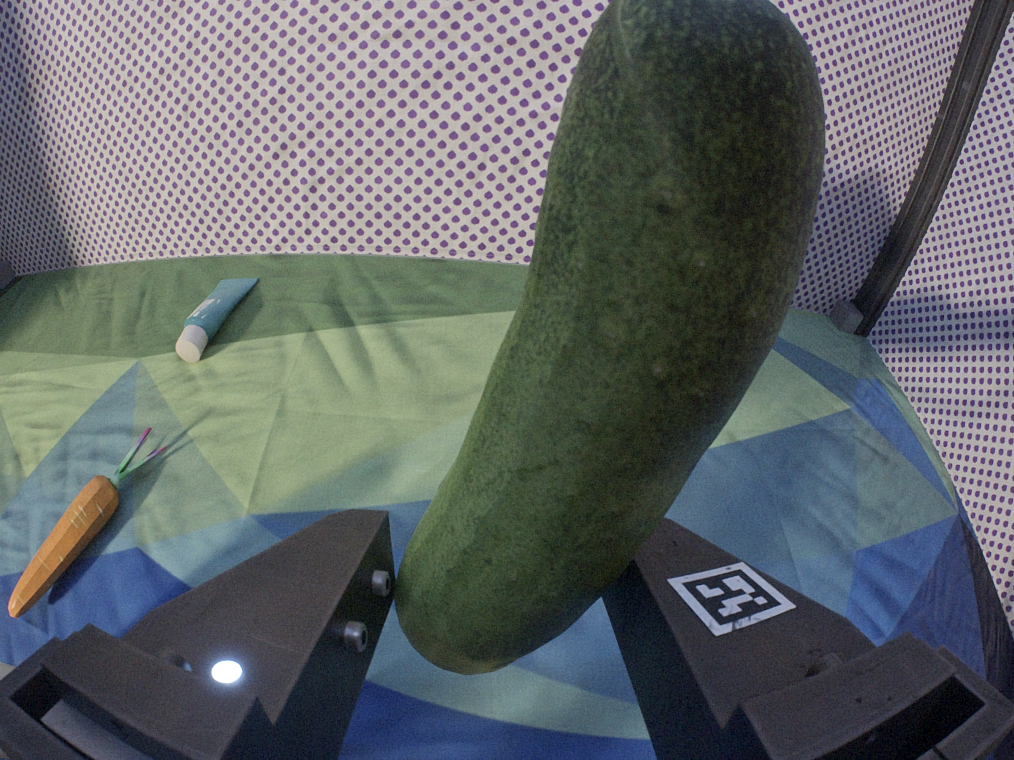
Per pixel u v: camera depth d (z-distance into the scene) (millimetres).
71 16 154
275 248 434
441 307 402
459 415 317
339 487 260
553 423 61
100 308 336
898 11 199
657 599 68
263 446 270
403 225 433
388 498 261
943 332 365
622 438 57
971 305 311
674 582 73
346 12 263
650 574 77
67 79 204
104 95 242
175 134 309
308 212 408
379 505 257
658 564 80
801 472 319
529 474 66
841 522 283
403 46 297
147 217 370
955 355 344
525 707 182
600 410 56
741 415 358
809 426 361
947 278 350
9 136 209
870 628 210
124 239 381
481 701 182
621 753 163
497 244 457
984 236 272
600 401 56
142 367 294
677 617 62
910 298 427
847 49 260
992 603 200
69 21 157
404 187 402
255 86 298
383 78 318
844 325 508
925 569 244
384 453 284
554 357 58
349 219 421
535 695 187
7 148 218
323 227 424
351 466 273
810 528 278
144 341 315
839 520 284
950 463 339
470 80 328
